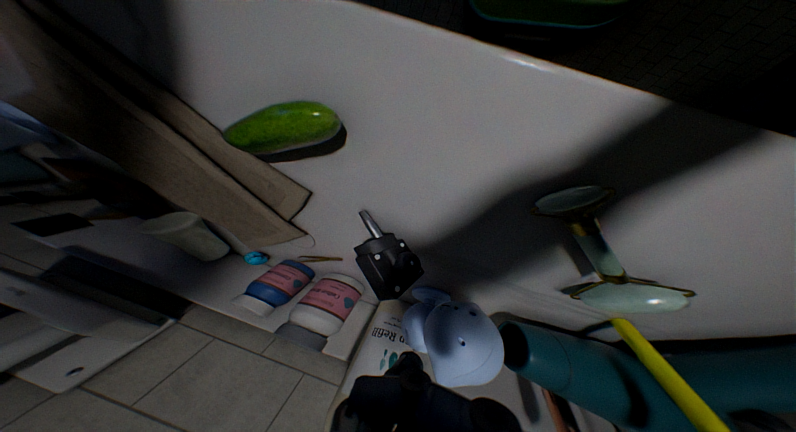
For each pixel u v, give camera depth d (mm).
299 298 293
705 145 74
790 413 309
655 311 113
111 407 173
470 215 131
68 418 162
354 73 90
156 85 122
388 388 71
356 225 176
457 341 129
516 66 73
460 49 74
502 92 80
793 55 456
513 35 497
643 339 147
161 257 287
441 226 146
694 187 85
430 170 115
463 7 546
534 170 98
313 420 201
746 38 458
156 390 188
